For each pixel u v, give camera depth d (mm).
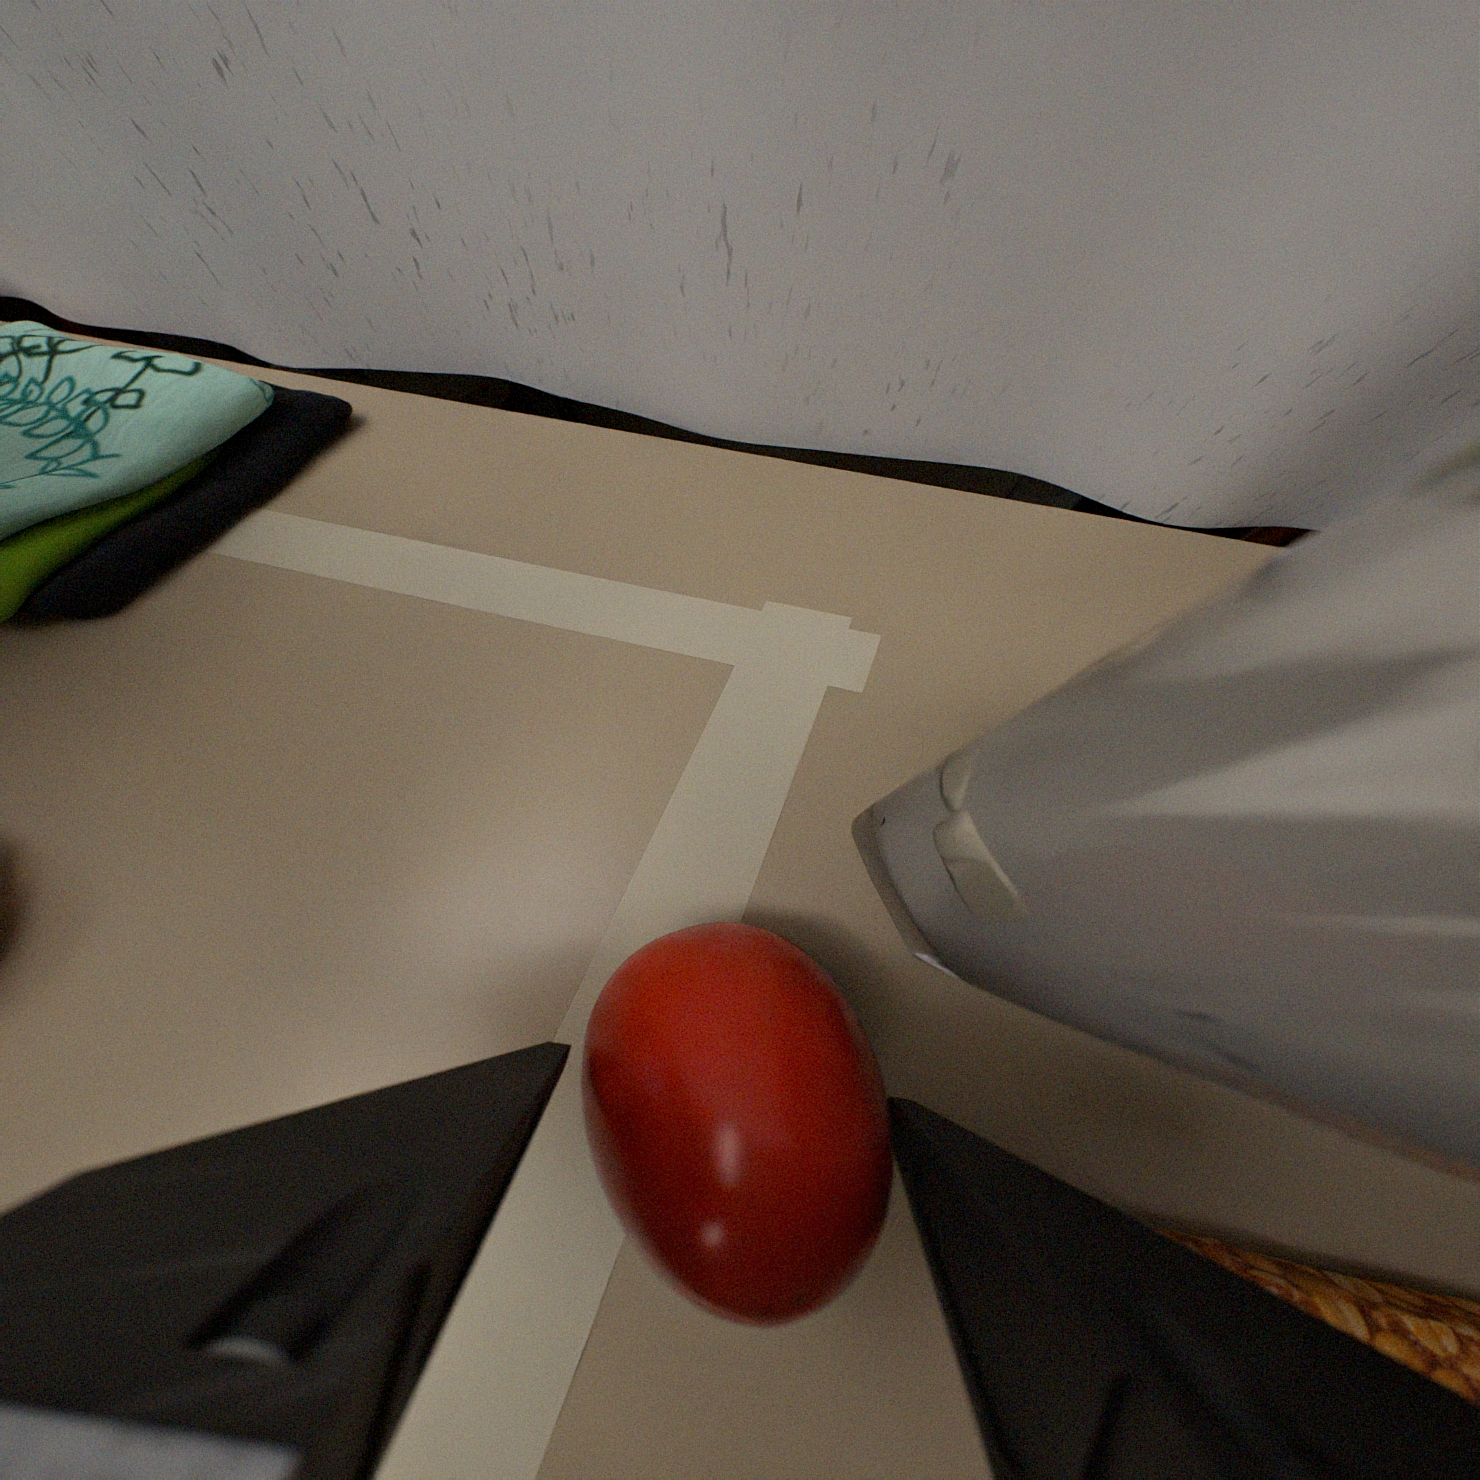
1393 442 170
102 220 211
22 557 158
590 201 163
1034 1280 50
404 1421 90
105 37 152
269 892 132
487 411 234
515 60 138
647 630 175
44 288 246
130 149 175
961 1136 76
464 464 216
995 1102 114
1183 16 109
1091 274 153
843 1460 89
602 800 146
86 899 130
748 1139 62
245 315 226
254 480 195
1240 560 199
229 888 132
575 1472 88
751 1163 61
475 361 241
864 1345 96
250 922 128
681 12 119
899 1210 105
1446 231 120
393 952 126
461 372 247
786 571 191
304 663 166
